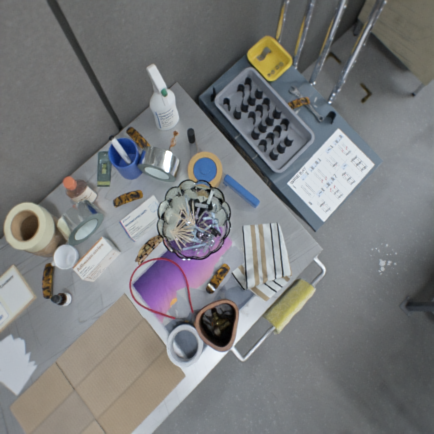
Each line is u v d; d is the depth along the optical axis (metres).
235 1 1.085
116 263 1.031
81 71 0.824
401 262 1.947
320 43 2.028
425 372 1.832
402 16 1.860
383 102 2.139
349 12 2.003
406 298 1.902
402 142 2.089
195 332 0.947
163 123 1.070
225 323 0.908
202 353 0.985
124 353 0.976
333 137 1.269
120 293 1.015
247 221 1.061
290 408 1.792
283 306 1.038
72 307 1.005
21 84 0.720
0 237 1.054
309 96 1.301
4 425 0.940
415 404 1.799
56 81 0.788
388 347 1.856
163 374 0.966
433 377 1.827
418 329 1.876
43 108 0.817
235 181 1.038
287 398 1.802
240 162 1.098
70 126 0.936
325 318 1.882
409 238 1.974
